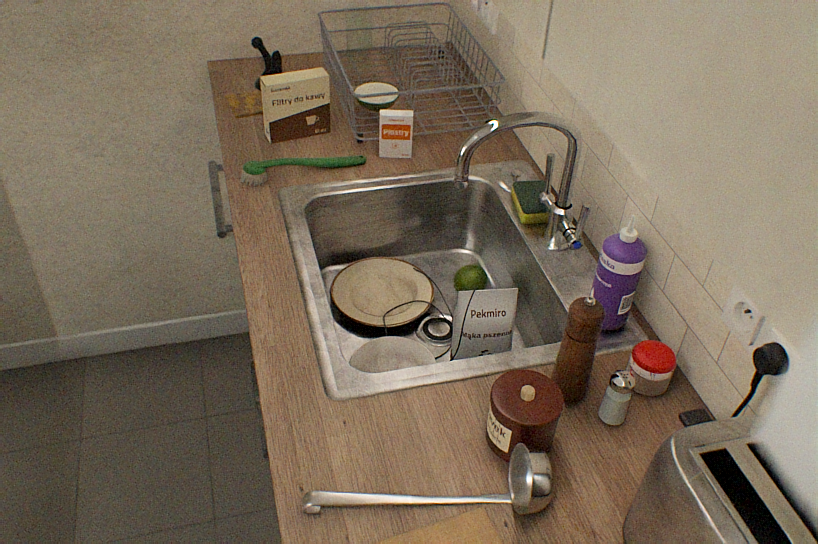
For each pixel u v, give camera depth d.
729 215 0.492
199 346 2.426
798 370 0.230
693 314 1.124
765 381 0.990
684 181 0.534
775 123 0.441
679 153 0.535
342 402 1.108
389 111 1.547
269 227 1.407
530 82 1.568
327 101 1.612
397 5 1.872
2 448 2.119
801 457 0.234
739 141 0.473
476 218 1.595
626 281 1.163
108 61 1.837
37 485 2.036
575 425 1.091
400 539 0.946
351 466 1.027
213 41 1.869
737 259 0.490
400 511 0.979
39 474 2.061
